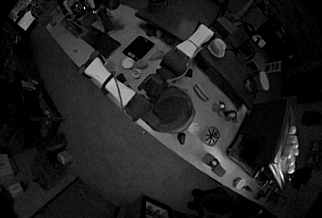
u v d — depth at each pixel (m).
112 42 0.713
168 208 1.394
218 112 0.757
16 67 0.572
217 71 0.597
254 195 0.793
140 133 1.594
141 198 1.376
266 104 0.577
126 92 0.321
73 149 1.439
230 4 1.767
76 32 0.704
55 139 1.187
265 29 1.557
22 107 0.594
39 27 1.386
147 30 0.699
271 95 1.996
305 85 1.076
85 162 1.450
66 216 0.540
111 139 1.539
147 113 0.391
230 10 1.955
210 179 1.655
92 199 1.192
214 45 0.540
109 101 1.576
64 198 0.773
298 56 1.210
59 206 0.586
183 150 0.739
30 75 0.996
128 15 0.773
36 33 1.367
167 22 0.580
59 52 1.500
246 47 1.992
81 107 1.514
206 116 0.774
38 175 0.582
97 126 1.528
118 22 0.757
